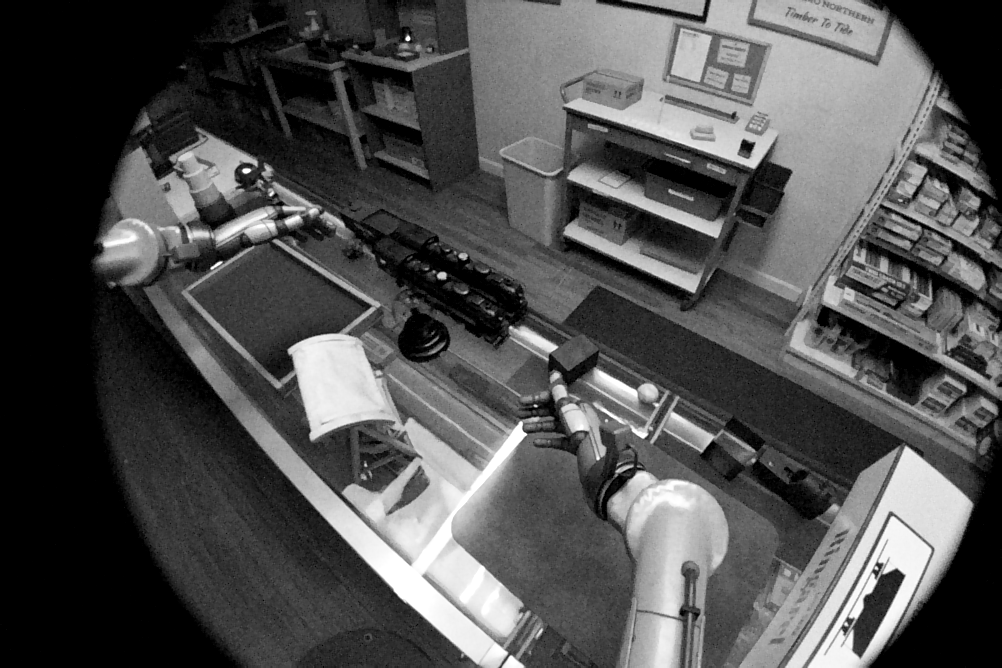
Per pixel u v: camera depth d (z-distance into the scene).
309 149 3.275
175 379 1.751
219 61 3.846
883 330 1.527
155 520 1.317
